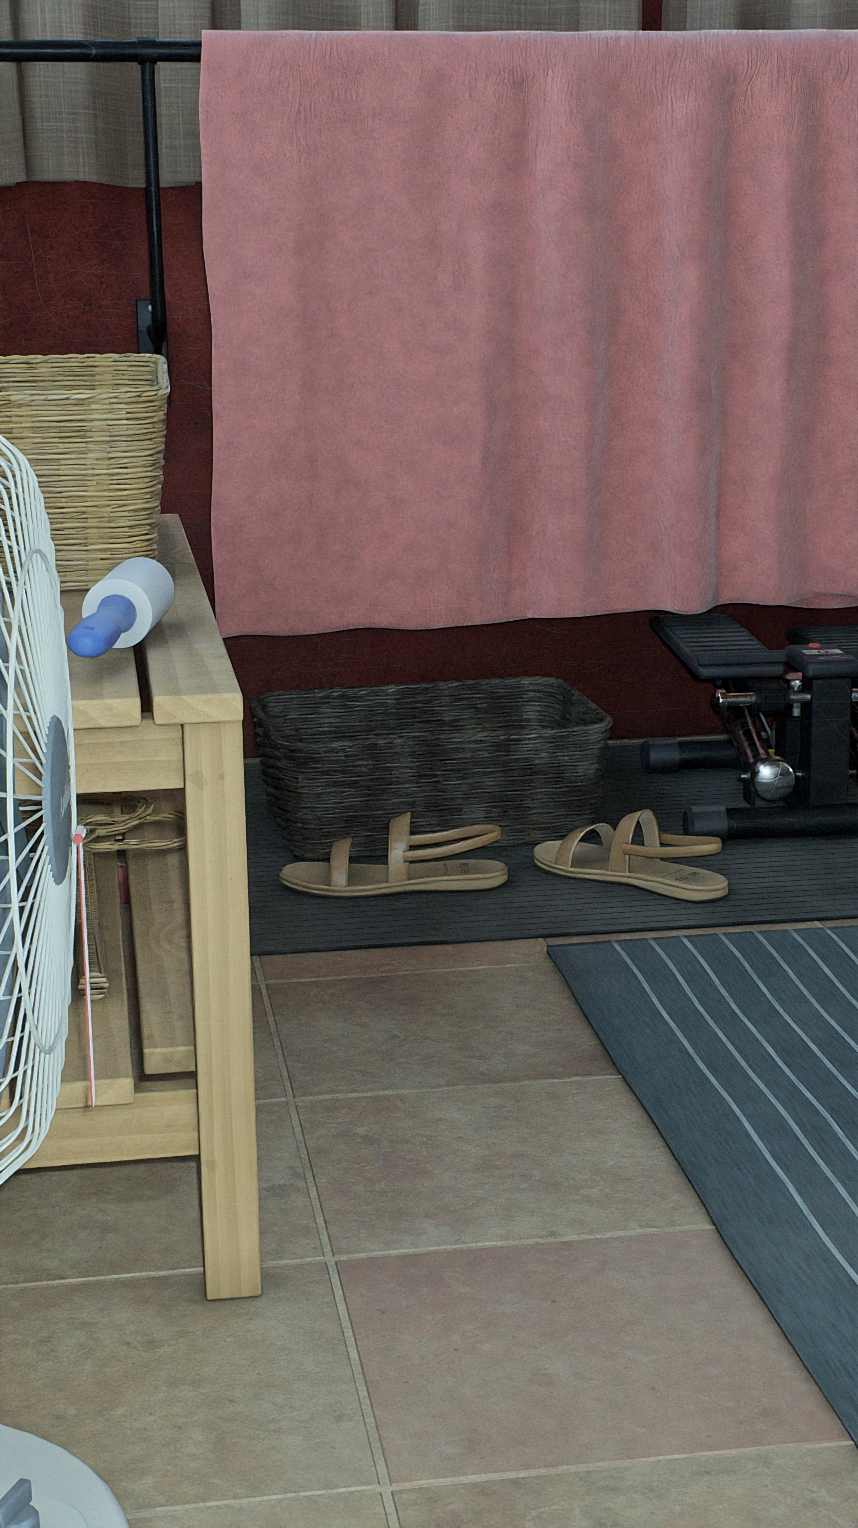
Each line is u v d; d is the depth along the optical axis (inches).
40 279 115.49
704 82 106.58
